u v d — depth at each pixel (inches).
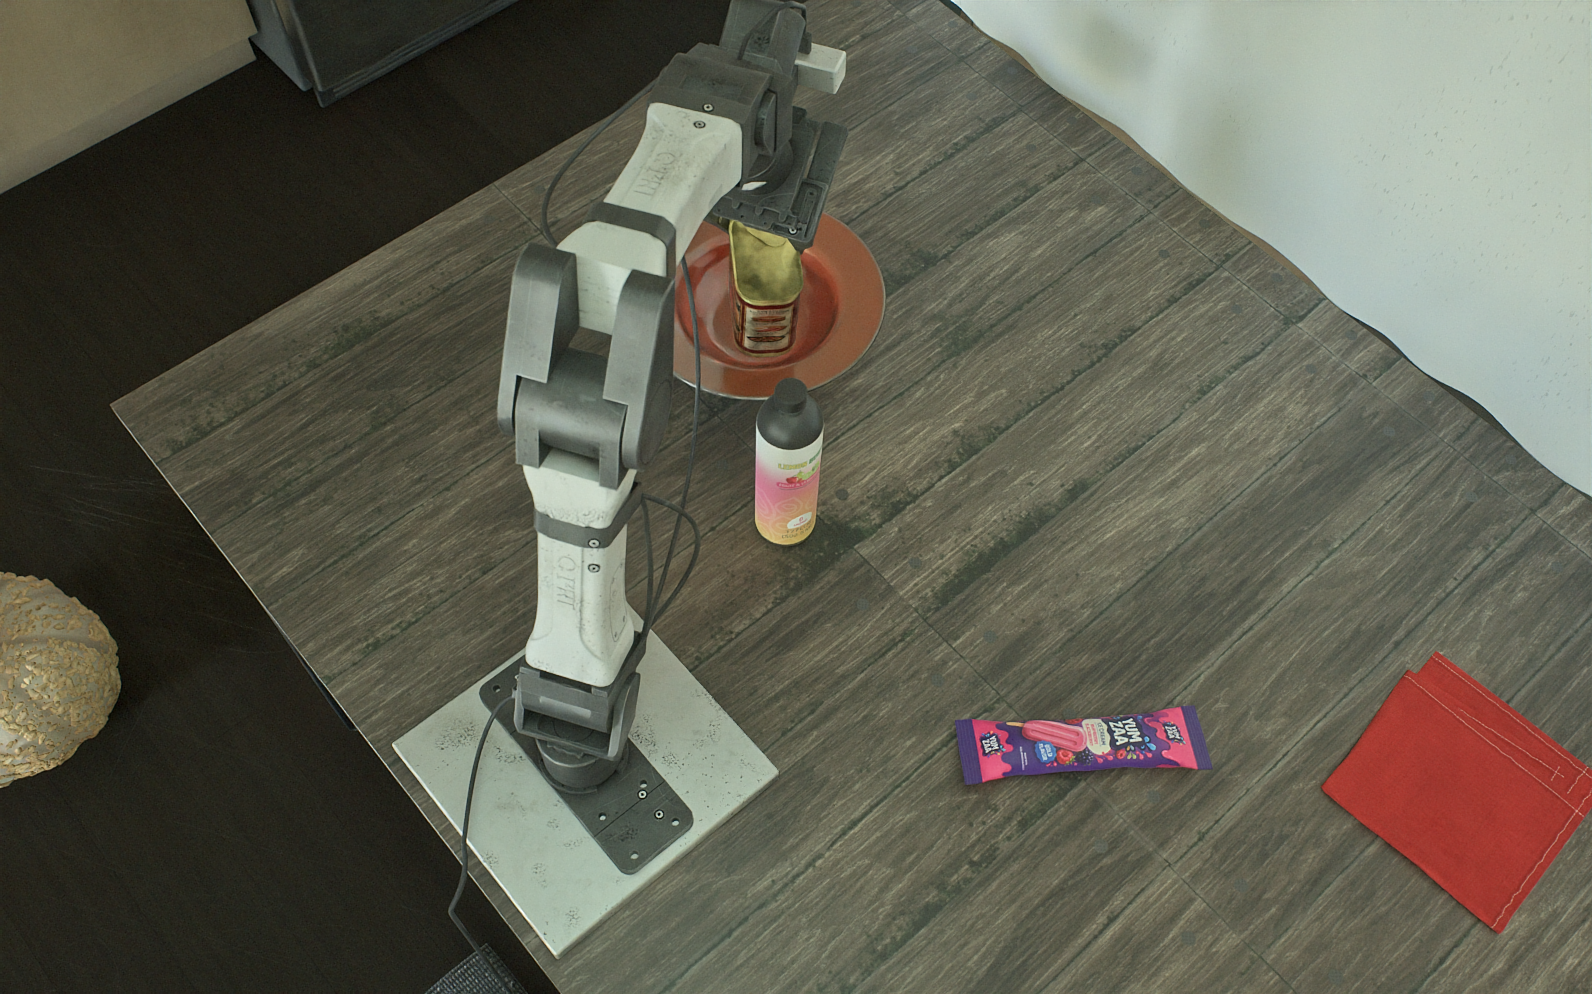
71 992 70.63
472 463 51.11
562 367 33.65
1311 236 55.18
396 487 50.53
